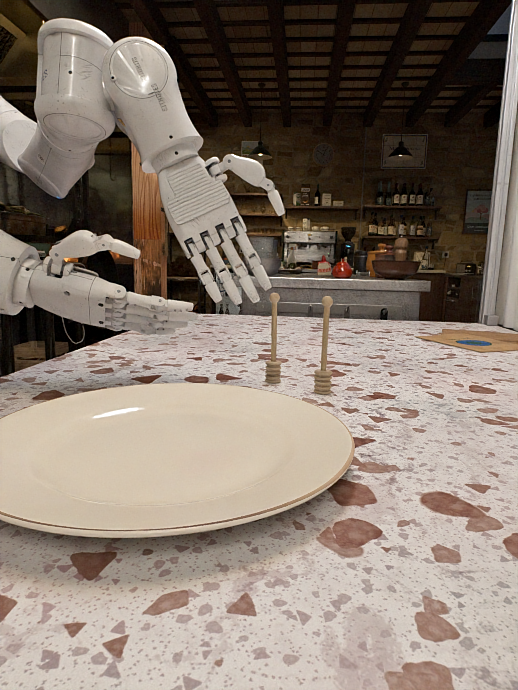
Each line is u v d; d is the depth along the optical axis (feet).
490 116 19.131
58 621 0.598
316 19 12.761
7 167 14.196
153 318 1.750
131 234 14.215
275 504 0.768
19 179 14.227
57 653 0.549
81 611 0.616
